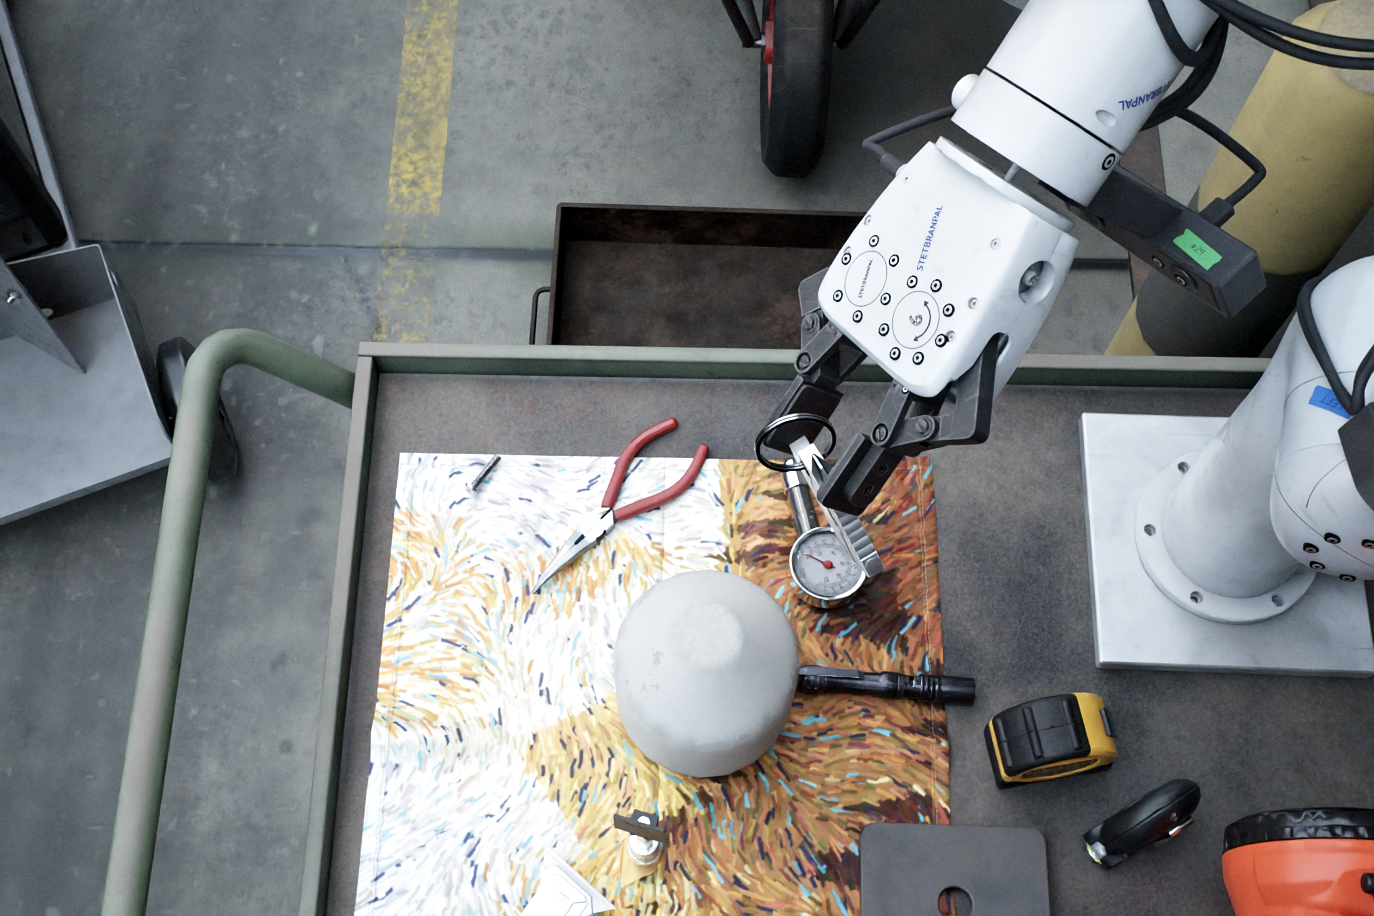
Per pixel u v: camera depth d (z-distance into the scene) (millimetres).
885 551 1113
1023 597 1100
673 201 2208
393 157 2237
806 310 811
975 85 730
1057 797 1046
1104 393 1161
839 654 1084
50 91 2281
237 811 1880
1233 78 2287
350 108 2269
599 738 1061
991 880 1014
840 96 2275
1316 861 910
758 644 940
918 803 1044
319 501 2034
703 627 932
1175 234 798
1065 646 1086
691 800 1045
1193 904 1020
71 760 1904
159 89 2282
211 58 2303
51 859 1858
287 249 2178
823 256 2168
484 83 2285
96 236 2187
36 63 2300
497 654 1084
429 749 1054
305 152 2240
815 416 771
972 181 727
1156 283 1302
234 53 2307
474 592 1101
